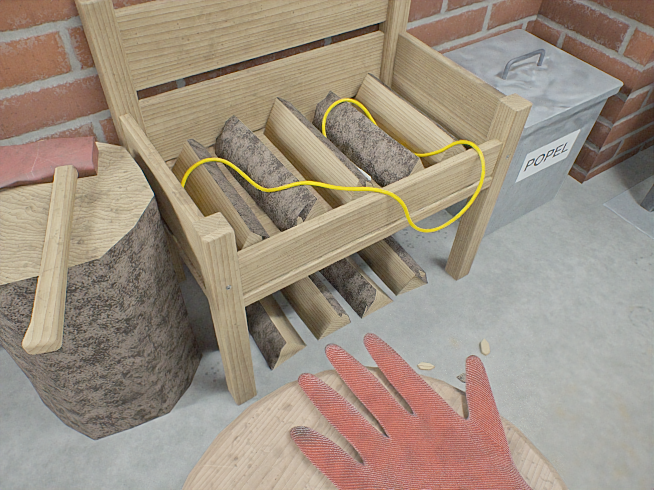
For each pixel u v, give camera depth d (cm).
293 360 100.8
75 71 77.3
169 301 81.4
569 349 104.6
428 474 37.8
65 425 90.7
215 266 65.4
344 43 99.1
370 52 103.4
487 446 38.9
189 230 68.4
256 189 85.9
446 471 37.9
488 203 98.9
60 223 62.4
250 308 103.1
